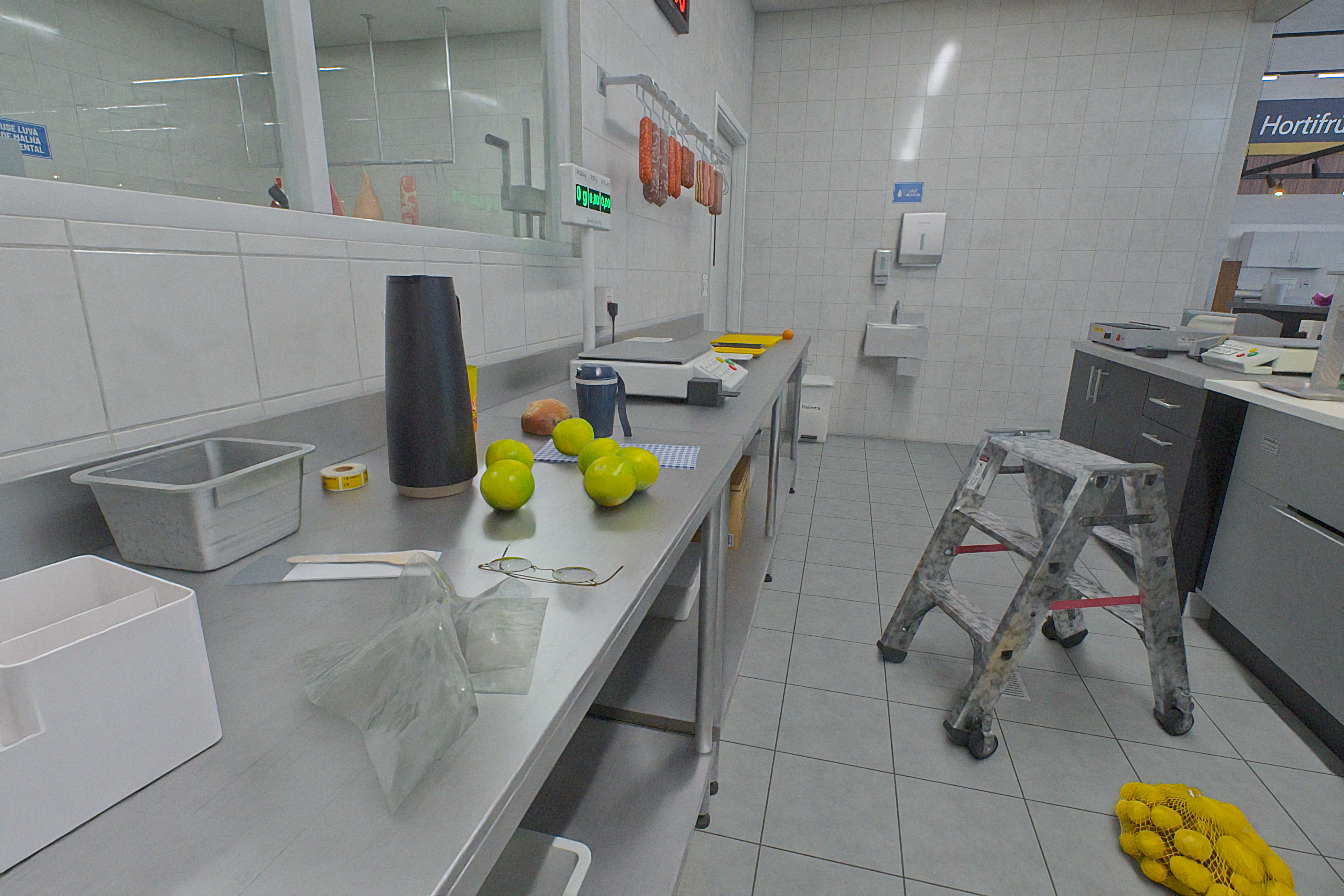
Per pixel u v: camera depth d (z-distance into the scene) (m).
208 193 5.163
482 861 0.370
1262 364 2.351
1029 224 4.424
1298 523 1.793
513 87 5.076
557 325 1.835
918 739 1.743
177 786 0.389
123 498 0.641
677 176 2.404
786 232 4.832
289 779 0.396
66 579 0.443
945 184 4.492
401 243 1.225
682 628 1.892
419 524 0.797
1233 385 2.043
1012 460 4.481
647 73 2.407
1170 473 2.420
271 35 0.967
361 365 1.099
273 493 0.717
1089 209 4.315
